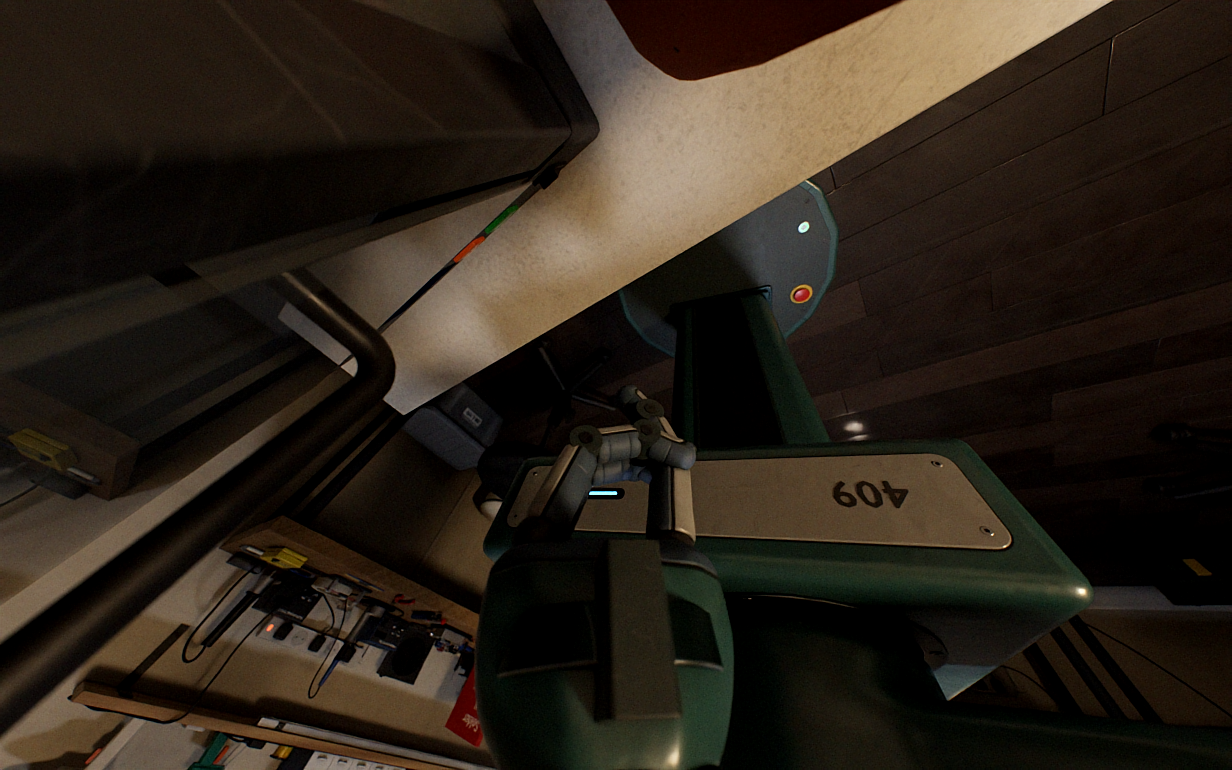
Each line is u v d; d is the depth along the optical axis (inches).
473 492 71.94
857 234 34.30
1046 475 49.10
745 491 6.89
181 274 10.80
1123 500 49.20
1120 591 61.56
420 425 57.18
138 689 33.78
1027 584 4.60
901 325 39.33
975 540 5.08
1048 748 3.93
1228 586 48.80
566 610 3.02
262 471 2.71
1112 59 24.13
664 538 4.53
